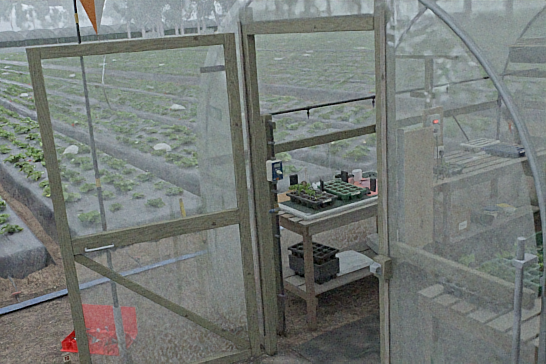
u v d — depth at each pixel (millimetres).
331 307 4328
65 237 3074
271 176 3630
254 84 3302
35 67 2839
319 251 4235
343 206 4003
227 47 3161
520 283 1969
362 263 4369
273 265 3857
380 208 2587
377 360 3619
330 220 3892
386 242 2583
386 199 2527
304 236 3814
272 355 3753
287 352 3784
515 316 2007
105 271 3202
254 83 3301
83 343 3240
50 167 2968
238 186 3366
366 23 2428
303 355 3725
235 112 3260
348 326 4040
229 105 3256
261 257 3585
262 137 3648
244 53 3272
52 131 2934
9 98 17355
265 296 3643
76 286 3154
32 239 5317
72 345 3982
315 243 4346
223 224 3387
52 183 2989
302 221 3841
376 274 2608
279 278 3890
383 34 2345
